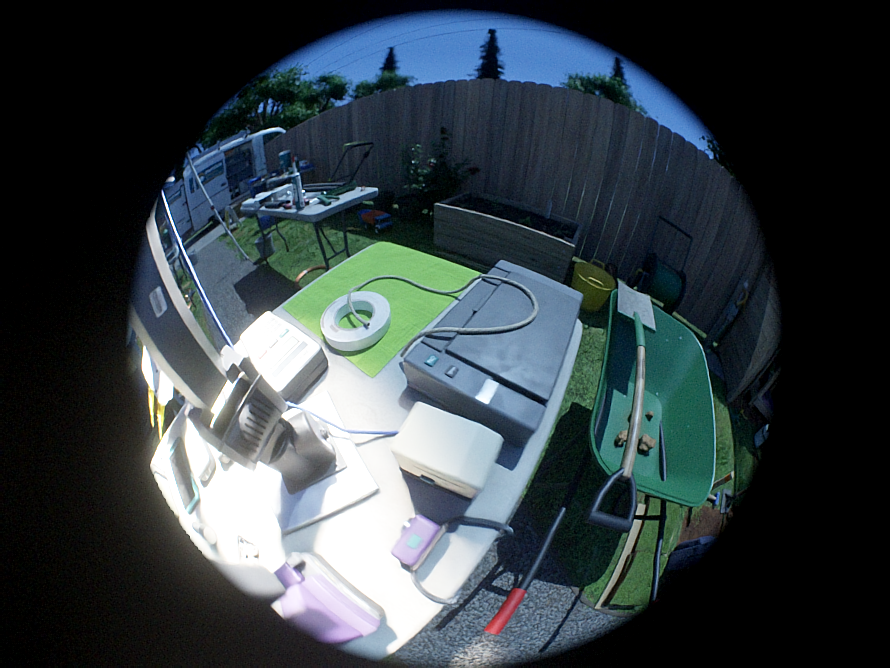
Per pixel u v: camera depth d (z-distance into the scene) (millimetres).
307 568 135
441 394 316
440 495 260
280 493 215
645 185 1324
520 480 275
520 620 433
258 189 3815
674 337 813
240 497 196
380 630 111
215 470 206
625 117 975
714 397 1138
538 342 339
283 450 187
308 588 104
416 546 184
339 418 305
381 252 626
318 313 457
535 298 407
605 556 606
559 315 382
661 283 1407
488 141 1858
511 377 297
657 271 1406
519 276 450
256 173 4253
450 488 232
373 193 1154
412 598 158
